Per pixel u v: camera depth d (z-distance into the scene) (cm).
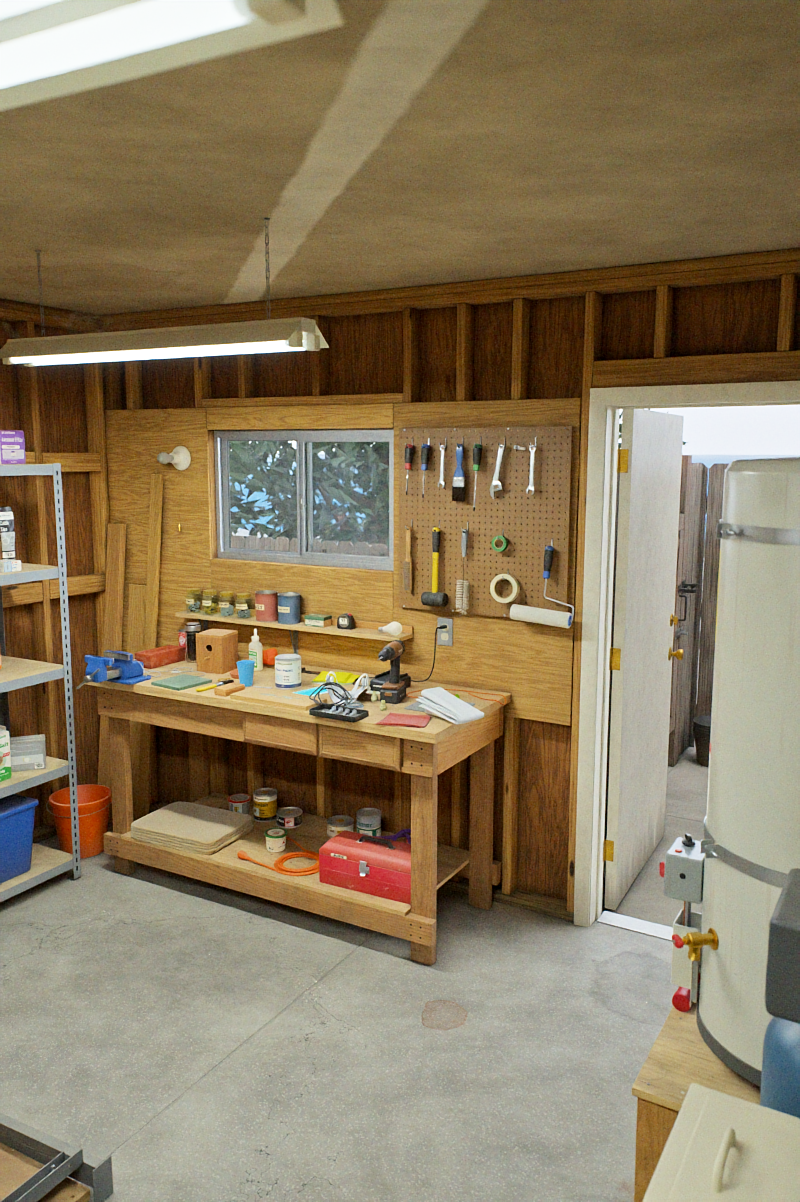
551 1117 270.8
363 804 436.5
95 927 377.0
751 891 204.9
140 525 470.5
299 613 422.3
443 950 359.6
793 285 312.7
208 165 221.7
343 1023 314.0
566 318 360.1
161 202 254.7
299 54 160.2
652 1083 216.1
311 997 328.8
